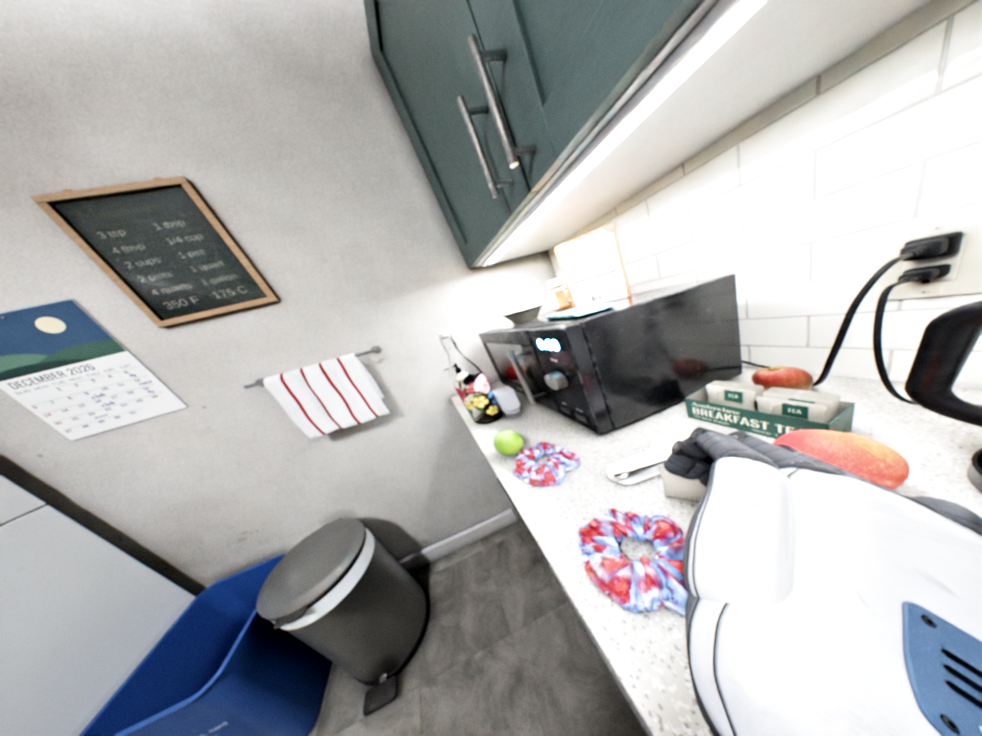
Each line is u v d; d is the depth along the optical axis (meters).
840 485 0.107
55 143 0.505
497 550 0.992
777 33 0.205
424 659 0.723
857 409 0.310
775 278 0.395
